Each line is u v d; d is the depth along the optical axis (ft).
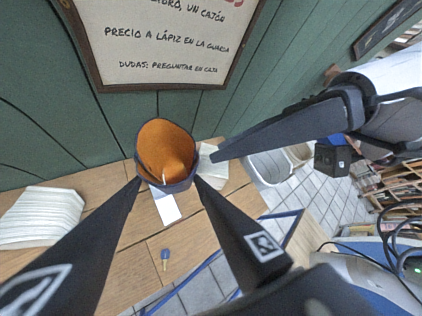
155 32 0.582
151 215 1.233
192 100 1.205
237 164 1.988
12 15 0.360
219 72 1.019
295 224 1.686
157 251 1.087
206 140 2.034
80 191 1.098
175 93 1.041
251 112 2.010
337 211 5.385
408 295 0.711
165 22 0.562
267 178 3.576
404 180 5.701
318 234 1.656
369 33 1.404
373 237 3.202
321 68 1.771
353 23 1.152
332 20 1.000
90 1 0.377
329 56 1.554
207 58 0.861
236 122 2.069
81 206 1.010
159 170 0.713
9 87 0.464
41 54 0.435
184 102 1.179
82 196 1.084
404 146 0.266
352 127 0.270
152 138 0.512
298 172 5.815
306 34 1.048
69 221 0.847
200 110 1.391
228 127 2.089
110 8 0.416
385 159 6.323
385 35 1.665
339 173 0.421
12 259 0.710
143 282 0.922
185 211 1.369
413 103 0.240
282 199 4.591
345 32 1.227
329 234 4.467
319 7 0.835
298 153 4.027
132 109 0.964
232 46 0.857
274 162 3.275
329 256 1.218
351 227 4.854
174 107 1.172
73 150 0.959
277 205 4.366
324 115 0.266
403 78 0.275
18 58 0.418
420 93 0.184
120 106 0.887
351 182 7.525
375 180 6.339
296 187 5.211
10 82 0.455
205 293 2.432
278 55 1.169
